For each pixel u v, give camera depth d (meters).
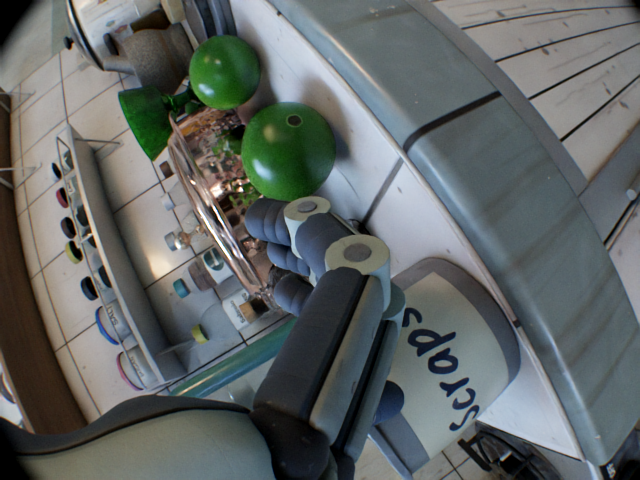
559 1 0.218
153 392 0.588
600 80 0.189
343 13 0.142
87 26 0.462
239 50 0.209
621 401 0.106
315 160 0.174
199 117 0.284
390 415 0.095
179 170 0.265
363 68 0.133
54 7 0.865
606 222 0.148
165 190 0.698
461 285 0.139
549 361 0.115
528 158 0.130
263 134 0.167
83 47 0.495
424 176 0.137
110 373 0.584
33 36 0.814
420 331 0.128
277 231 0.086
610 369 0.110
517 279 0.117
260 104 0.304
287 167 0.170
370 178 0.187
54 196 0.663
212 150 0.260
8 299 0.481
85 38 0.489
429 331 0.128
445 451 0.613
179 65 0.493
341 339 0.051
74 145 0.575
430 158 0.127
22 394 0.388
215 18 0.225
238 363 0.183
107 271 0.519
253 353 0.186
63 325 0.593
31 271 0.609
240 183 0.260
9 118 0.698
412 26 0.144
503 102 0.137
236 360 0.184
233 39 0.210
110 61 0.486
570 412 0.112
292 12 0.146
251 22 0.202
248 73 0.216
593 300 0.117
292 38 0.166
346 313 0.055
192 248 0.674
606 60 0.205
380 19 0.143
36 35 0.815
